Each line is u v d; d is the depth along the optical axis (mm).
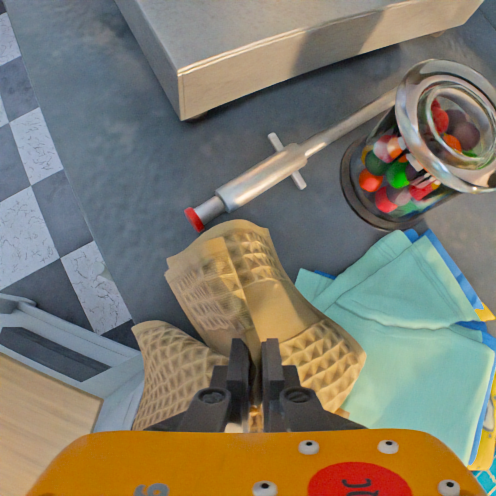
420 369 234
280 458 79
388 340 236
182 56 196
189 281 188
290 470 74
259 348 155
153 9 200
